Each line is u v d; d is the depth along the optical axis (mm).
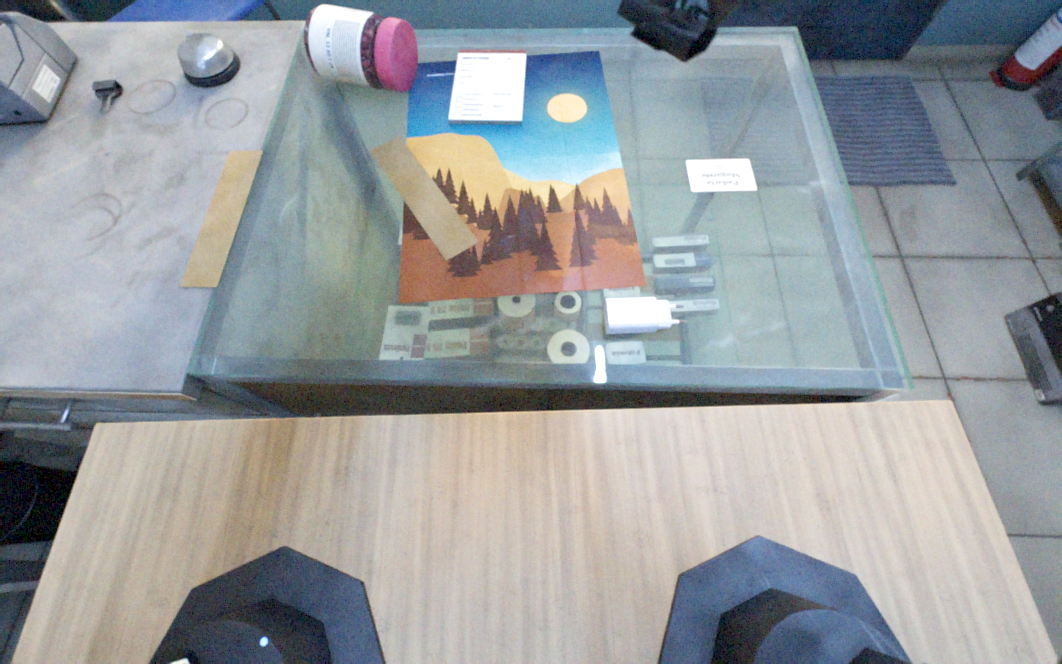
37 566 1184
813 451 465
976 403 1421
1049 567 1238
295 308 756
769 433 473
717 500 449
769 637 335
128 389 516
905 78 1983
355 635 404
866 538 432
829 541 432
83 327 548
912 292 1580
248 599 417
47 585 435
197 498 463
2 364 531
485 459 471
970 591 412
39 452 1338
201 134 671
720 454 466
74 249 594
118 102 704
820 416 479
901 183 1756
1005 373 1457
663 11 254
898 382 510
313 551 440
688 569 425
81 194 632
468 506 453
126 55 748
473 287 555
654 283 903
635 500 451
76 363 529
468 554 436
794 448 467
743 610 388
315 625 394
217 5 1543
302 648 363
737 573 415
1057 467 1339
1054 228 1669
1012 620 403
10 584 904
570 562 430
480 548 437
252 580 424
